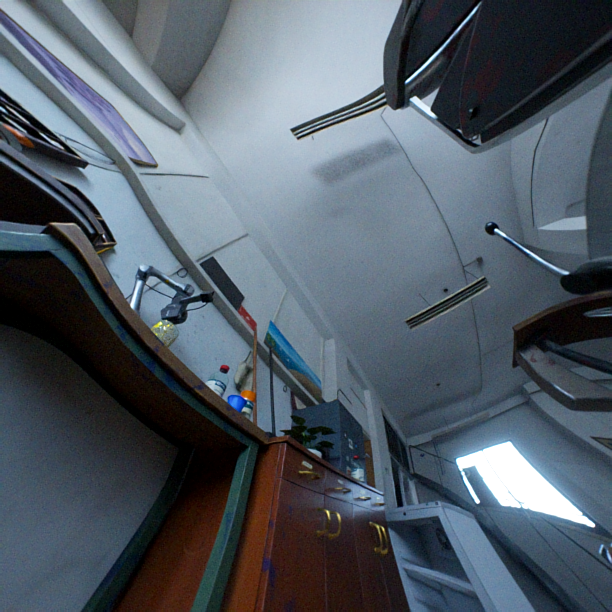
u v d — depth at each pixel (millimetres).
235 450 770
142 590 471
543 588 2862
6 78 844
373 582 674
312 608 437
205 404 601
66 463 472
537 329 524
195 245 1636
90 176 860
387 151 2369
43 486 449
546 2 311
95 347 541
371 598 633
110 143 975
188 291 996
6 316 472
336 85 1922
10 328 489
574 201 2370
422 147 2263
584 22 289
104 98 1182
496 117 363
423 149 2277
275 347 1957
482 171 2294
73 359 539
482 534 1244
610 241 255
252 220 2636
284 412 1687
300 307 3203
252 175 2648
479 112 384
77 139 905
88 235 555
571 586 2844
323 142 2374
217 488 607
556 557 2938
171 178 1603
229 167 2585
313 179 2654
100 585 460
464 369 4141
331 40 1784
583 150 1921
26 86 881
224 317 1601
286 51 1825
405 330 3728
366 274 3280
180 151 1879
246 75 1917
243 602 368
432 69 580
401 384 4397
